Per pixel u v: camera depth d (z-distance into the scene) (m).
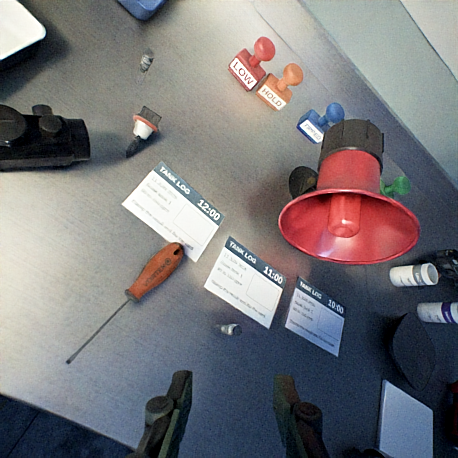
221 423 0.317
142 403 0.283
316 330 0.413
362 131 0.398
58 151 0.260
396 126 0.576
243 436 0.326
